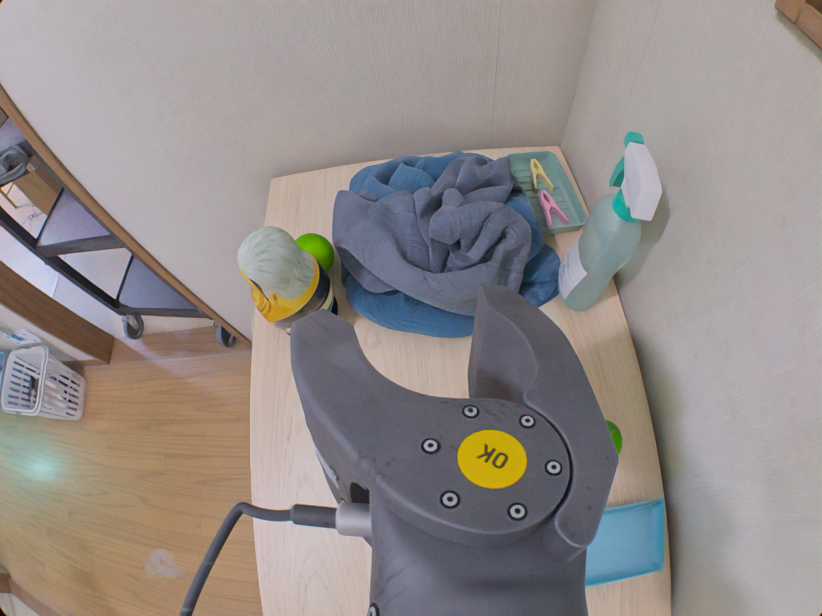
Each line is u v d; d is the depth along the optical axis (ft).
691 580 0.914
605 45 1.228
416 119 1.775
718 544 0.819
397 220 1.406
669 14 0.782
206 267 2.733
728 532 0.784
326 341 0.449
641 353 1.433
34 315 3.113
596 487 0.275
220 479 3.808
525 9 1.231
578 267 1.353
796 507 0.519
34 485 3.665
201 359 4.455
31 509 3.473
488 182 1.451
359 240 1.369
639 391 1.360
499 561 0.262
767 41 0.463
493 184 1.470
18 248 6.008
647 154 0.957
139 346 4.587
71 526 3.438
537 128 1.862
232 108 1.545
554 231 1.652
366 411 0.347
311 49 1.348
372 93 1.606
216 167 1.865
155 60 1.192
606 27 1.168
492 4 1.216
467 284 1.303
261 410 1.444
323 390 0.370
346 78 1.512
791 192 0.562
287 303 1.249
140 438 4.034
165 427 4.091
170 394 4.276
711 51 0.681
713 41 0.655
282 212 1.860
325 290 1.360
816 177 0.468
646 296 1.359
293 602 1.111
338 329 0.471
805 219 0.533
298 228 1.807
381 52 1.409
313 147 1.865
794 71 0.422
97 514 3.558
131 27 1.001
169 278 2.740
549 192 1.780
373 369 0.394
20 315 2.871
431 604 0.236
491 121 1.814
